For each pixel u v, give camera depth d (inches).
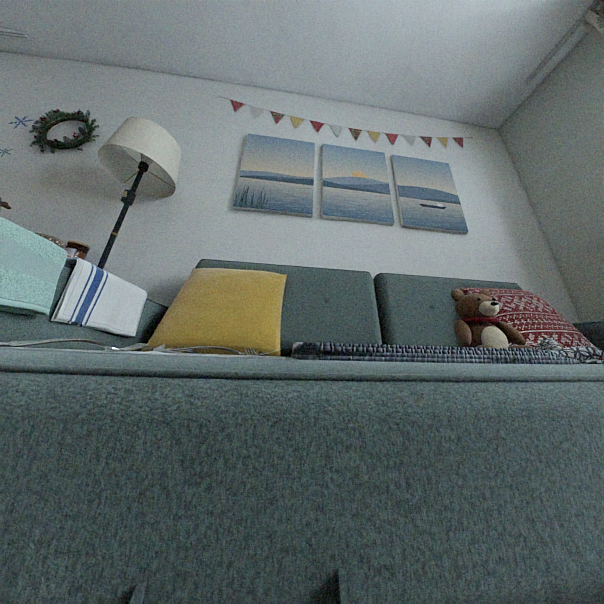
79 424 4.68
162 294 40.60
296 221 50.65
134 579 3.95
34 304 12.53
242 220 48.77
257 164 53.81
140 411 4.98
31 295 12.49
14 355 5.79
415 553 4.66
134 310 21.74
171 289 41.16
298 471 4.93
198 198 49.30
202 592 4.02
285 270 36.78
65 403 4.86
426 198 57.56
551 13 49.88
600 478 5.73
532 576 4.76
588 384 7.04
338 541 4.57
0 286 11.19
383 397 5.93
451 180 61.60
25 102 52.75
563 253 55.75
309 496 4.79
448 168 63.35
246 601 4.05
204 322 23.76
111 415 4.86
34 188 44.72
